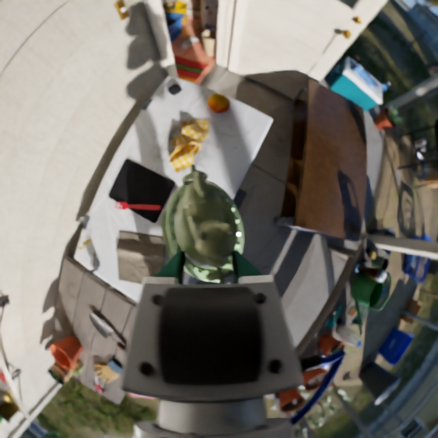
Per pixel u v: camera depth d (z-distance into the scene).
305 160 1.028
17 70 0.133
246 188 1.465
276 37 0.839
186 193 0.114
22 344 0.387
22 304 0.414
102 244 0.603
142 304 0.082
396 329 1.492
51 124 0.337
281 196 1.474
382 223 1.516
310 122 1.023
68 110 0.368
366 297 0.882
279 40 0.856
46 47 0.160
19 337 0.373
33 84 0.202
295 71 1.104
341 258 1.507
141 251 0.592
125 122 0.683
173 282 0.113
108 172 0.597
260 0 0.561
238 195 0.632
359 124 1.036
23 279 0.416
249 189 1.465
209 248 0.093
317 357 0.074
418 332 1.625
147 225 0.607
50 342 0.638
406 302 1.572
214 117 0.604
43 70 0.202
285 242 1.484
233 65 1.331
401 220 1.529
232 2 0.653
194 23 1.400
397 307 1.564
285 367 0.056
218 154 0.608
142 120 0.596
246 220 1.470
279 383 0.051
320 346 1.015
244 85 1.442
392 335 1.498
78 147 0.502
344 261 1.509
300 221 1.035
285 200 1.312
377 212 1.510
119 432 1.527
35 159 0.340
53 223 0.527
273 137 1.461
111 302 0.638
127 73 0.498
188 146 0.600
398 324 1.579
